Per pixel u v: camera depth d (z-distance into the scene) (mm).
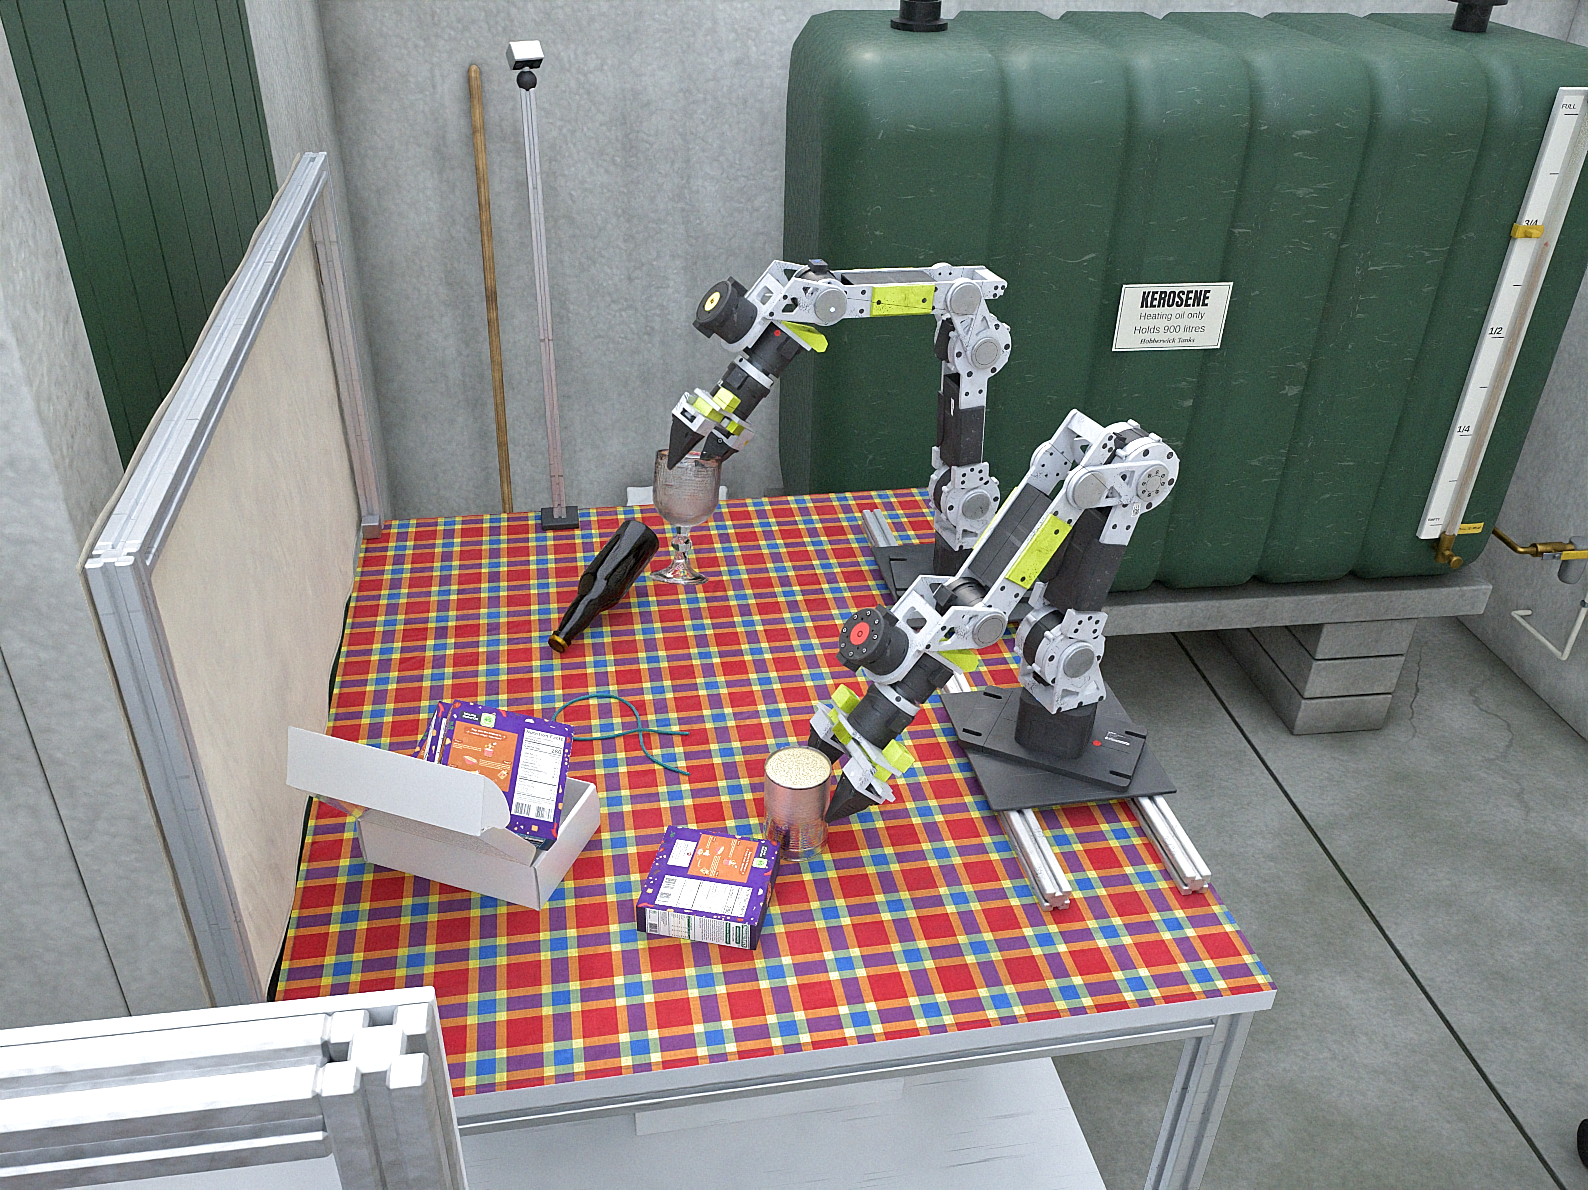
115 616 897
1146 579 2608
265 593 1417
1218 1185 1981
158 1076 380
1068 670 1514
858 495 2254
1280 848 2617
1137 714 2985
